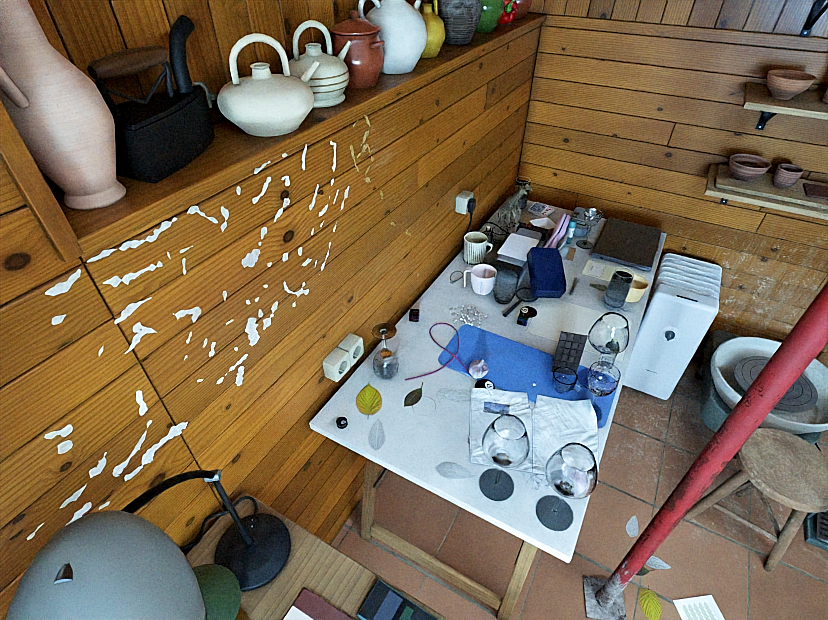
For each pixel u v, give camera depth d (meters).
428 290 1.659
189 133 0.744
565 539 1.003
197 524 0.993
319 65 0.922
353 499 1.765
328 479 1.506
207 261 0.786
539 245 1.820
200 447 0.922
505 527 1.033
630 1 1.689
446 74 1.318
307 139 0.880
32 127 0.543
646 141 1.926
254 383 1.006
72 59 0.660
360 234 1.187
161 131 0.687
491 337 1.471
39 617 0.356
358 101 1.000
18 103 0.521
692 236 2.053
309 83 0.924
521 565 1.355
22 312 0.565
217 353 0.881
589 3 1.754
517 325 1.519
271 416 1.104
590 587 1.598
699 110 1.776
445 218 1.654
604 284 1.686
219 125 0.888
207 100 0.864
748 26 1.573
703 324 1.817
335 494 1.597
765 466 1.473
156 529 0.437
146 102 0.701
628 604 1.564
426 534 1.739
